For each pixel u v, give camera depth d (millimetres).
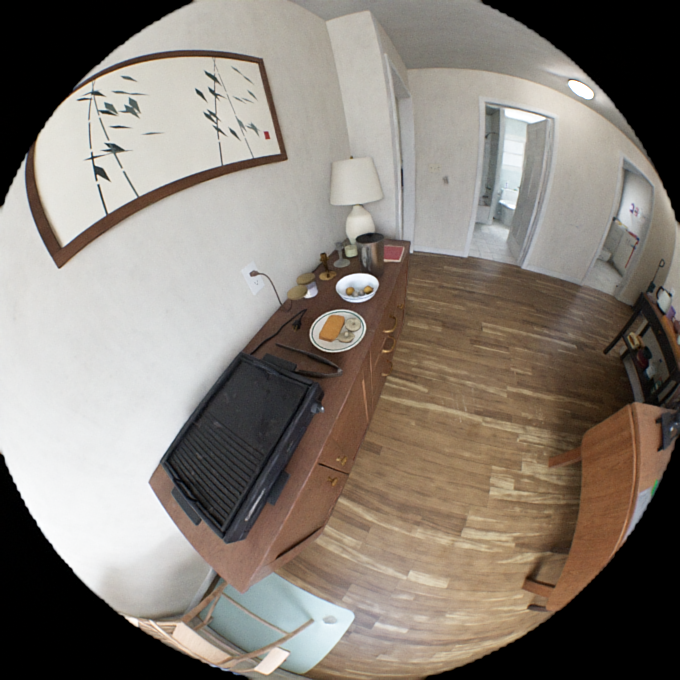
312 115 663
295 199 769
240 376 505
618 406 610
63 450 148
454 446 979
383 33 424
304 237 899
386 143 949
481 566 451
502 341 1400
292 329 714
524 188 1772
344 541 729
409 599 426
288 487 357
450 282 2072
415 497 836
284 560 346
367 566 612
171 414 463
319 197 919
